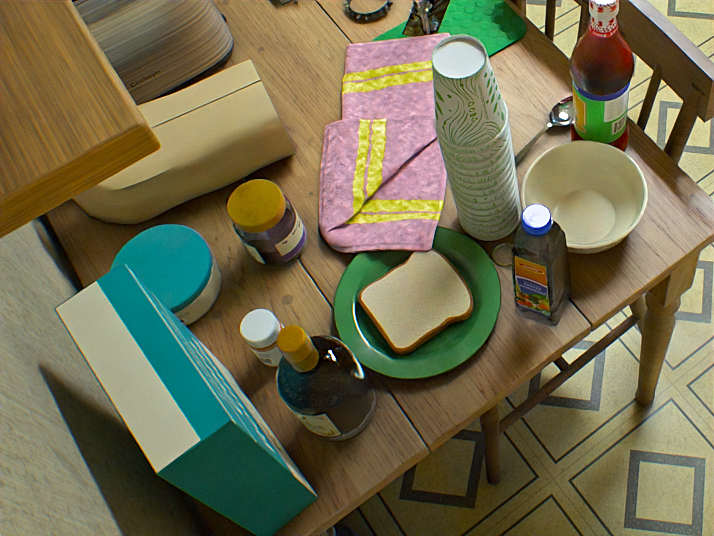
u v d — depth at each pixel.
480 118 0.897
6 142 0.396
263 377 1.026
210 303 1.064
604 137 1.135
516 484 1.677
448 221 1.138
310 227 1.135
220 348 1.046
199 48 1.227
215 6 1.234
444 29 1.313
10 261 0.895
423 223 1.112
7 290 0.824
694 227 1.130
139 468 0.873
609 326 1.852
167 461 0.694
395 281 1.067
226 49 1.271
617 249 1.114
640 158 1.189
